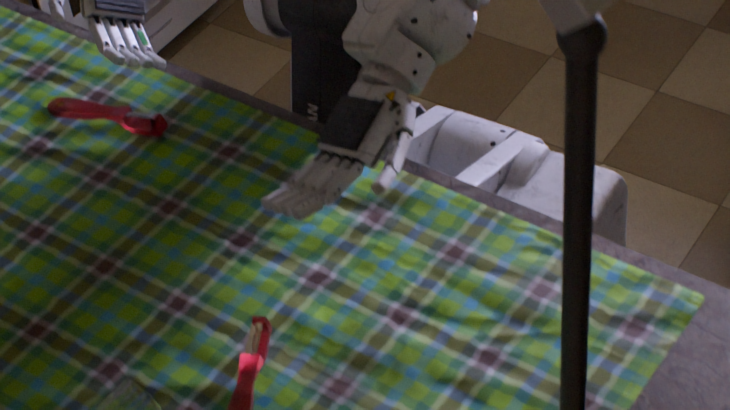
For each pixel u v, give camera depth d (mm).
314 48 1752
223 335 1433
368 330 1418
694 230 2563
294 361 1399
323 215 1545
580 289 859
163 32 2996
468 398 1343
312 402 1359
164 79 1749
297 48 1769
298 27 1740
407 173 1580
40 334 1459
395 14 1359
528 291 1434
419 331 1410
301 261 1497
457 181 1563
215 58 3081
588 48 720
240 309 1456
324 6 1691
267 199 1384
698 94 2834
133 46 1681
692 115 2790
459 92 2913
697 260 2509
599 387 1336
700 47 2942
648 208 2615
